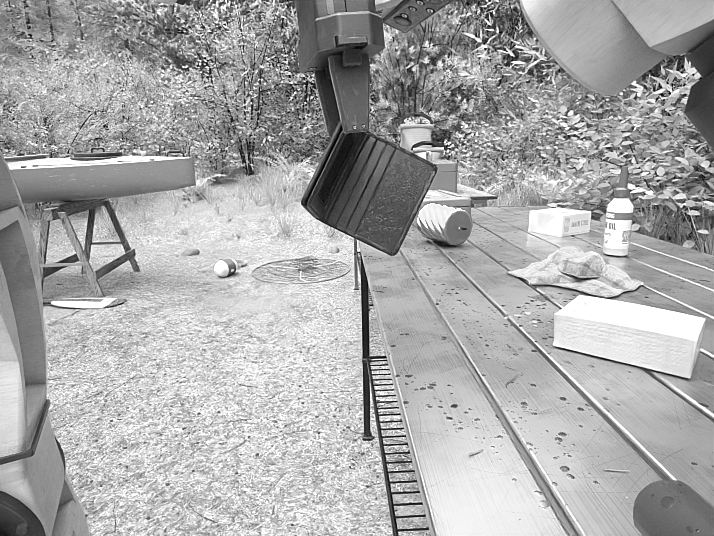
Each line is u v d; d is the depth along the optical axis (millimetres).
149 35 11295
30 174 2927
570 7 184
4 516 364
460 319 553
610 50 186
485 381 410
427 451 319
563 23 187
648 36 172
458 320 550
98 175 3013
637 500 239
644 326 423
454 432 339
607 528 253
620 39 182
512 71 5325
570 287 651
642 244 914
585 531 251
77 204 3230
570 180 3067
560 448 319
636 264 772
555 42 192
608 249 828
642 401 373
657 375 414
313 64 418
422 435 337
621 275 663
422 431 341
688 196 2819
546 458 309
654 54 188
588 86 200
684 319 437
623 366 431
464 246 931
